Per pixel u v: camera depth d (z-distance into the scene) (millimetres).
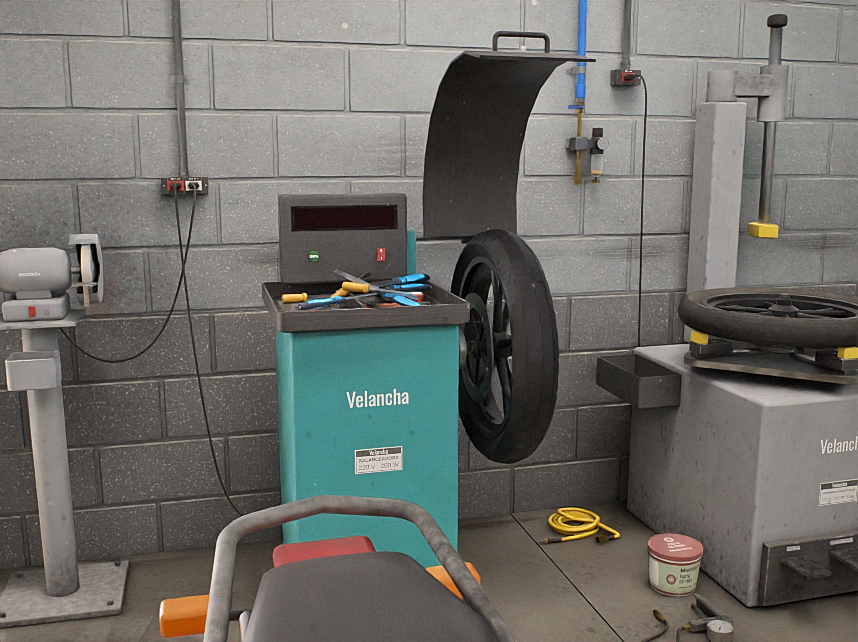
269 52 2528
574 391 3001
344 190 2662
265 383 2709
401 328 2081
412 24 2622
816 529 2382
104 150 2459
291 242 2350
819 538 2359
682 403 2651
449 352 2124
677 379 2637
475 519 2975
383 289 2203
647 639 2212
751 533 2337
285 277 2364
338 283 2491
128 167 2485
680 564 2414
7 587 2448
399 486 2156
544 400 2110
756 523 2324
